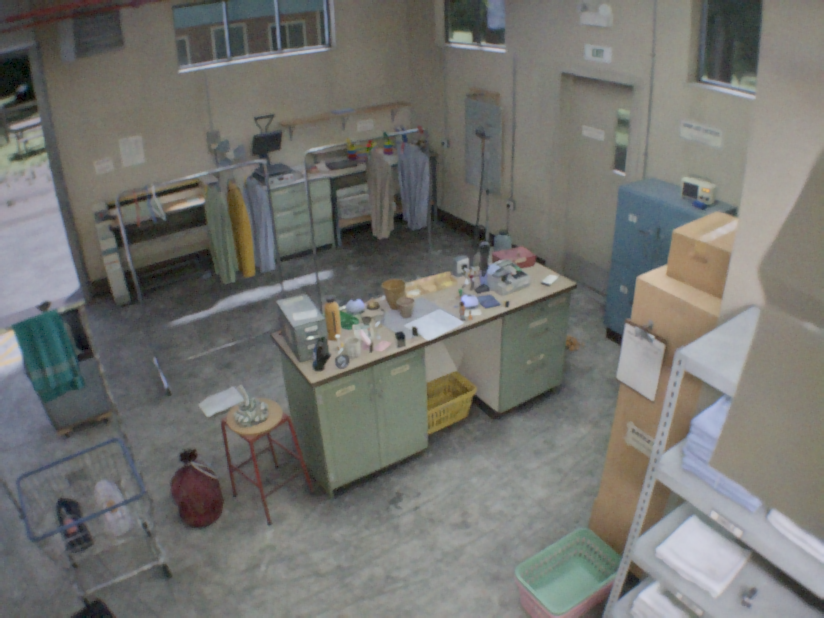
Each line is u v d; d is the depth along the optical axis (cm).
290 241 656.9
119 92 547.7
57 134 528.0
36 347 237.7
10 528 324.2
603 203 541.1
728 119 389.7
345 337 350.3
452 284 400.9
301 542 330.5
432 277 401.8
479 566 312.9
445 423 415.3
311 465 376.2
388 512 350.5
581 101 524.9
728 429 38.5
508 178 622.5
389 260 660.1
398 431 364.6
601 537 306.3
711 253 219.0
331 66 663.1
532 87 551.1
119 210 399.7
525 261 419.3
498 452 393.3
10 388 460.9
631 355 251.1
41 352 239.7
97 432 414.2
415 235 719.2
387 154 707.8
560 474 372.1
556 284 399.6
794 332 33.2
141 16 527.9
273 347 514.1
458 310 373.5
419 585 303.3
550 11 499.4
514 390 411.5
